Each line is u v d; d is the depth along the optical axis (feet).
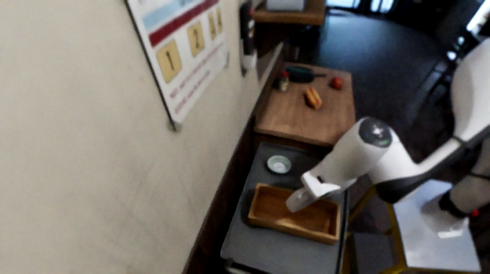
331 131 2.213
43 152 0.431
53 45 0.305
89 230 0.706
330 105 2.367
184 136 1.079
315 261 2.013
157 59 0.611
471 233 3.638
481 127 0.515
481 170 1.025
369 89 5.872
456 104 0.580
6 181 0.368
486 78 0.409
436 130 4.743
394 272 2.009
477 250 3.483
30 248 0.496
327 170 1.213
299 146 2.470
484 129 0.510
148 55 0.579
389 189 1.001
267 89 2.415
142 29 0.476
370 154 0.871
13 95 0.293
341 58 6.867
